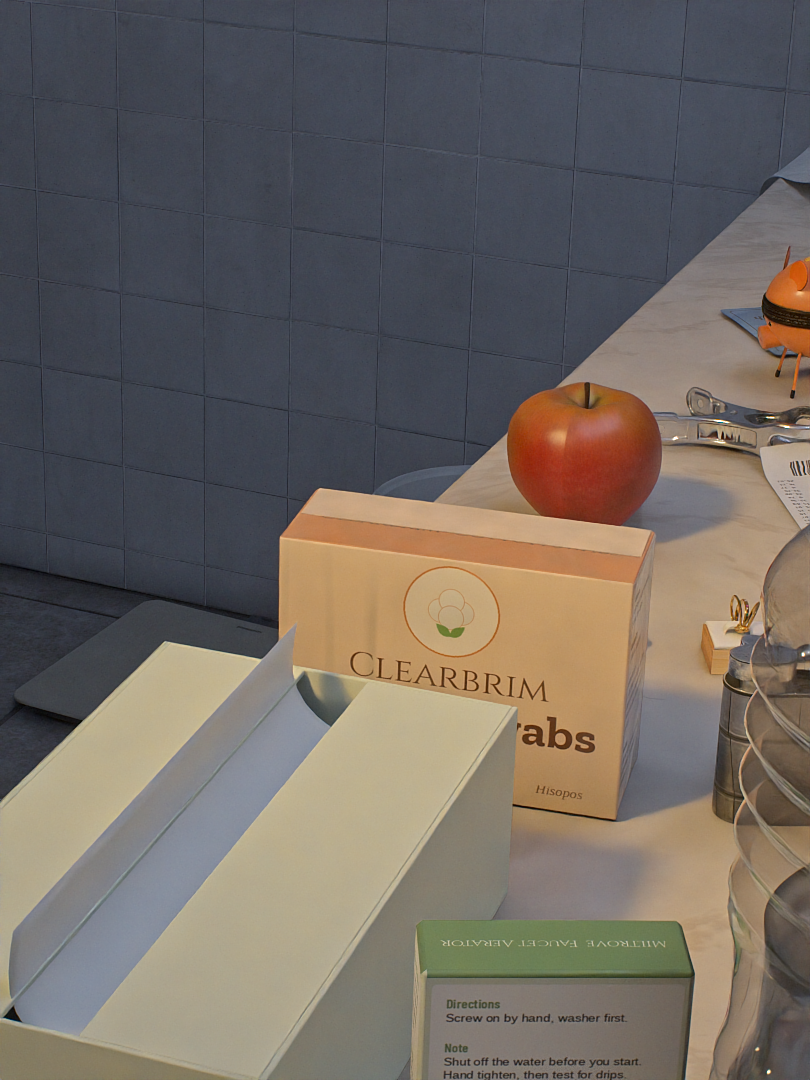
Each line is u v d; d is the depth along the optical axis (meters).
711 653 0.959
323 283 2.748
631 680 0.841
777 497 1.134
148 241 2.815
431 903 0.716
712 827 0.851
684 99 2.509
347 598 0.843
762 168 2.503
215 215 2.771
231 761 0.745
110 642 2.818
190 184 2.766
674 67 2.500
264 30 2.662
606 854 0.832
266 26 2.659
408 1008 0.710
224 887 0.674
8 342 2.941
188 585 2.970
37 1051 0.612
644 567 0.836
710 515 1.111
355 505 0.867
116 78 2.754
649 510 1.114
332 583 0.843
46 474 2.991
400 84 2.624
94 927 0.661
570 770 0.848
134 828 0.683
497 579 0.826
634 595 0.817
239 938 0.650
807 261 1.247
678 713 0.930
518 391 2.703
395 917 0.681
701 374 1.289
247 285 2.786
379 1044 0.686
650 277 2.594
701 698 0.942
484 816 0.760
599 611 0.821
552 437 1.046
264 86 2.686
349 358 2.770
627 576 0.819
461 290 2.684
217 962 0.640
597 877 0.818
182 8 2.690
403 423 2.773
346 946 0.649
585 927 0.587
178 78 2.724
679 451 1.184
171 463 2.915
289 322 2.783
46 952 0.638
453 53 2.588
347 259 2.725
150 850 0.694
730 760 0.845
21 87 2.805
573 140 2.571
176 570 2.969
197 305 2.823
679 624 1.003
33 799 0.715
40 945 0.635
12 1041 0.613
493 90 2.585
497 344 2.692
